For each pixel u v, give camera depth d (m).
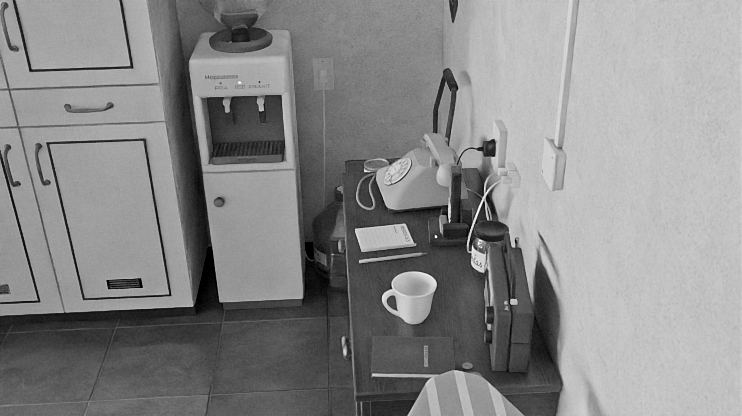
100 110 2.436
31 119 2.481
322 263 3.015
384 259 1.840
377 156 3.075
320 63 2.863
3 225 2.653
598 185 1.235
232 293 2.921
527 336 1.456
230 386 2.609
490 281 1.556
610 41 1.156
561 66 1.406
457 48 2.550
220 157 2.651
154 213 2.663
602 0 1.182
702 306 0.898
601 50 1.195
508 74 1.830
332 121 2.995
